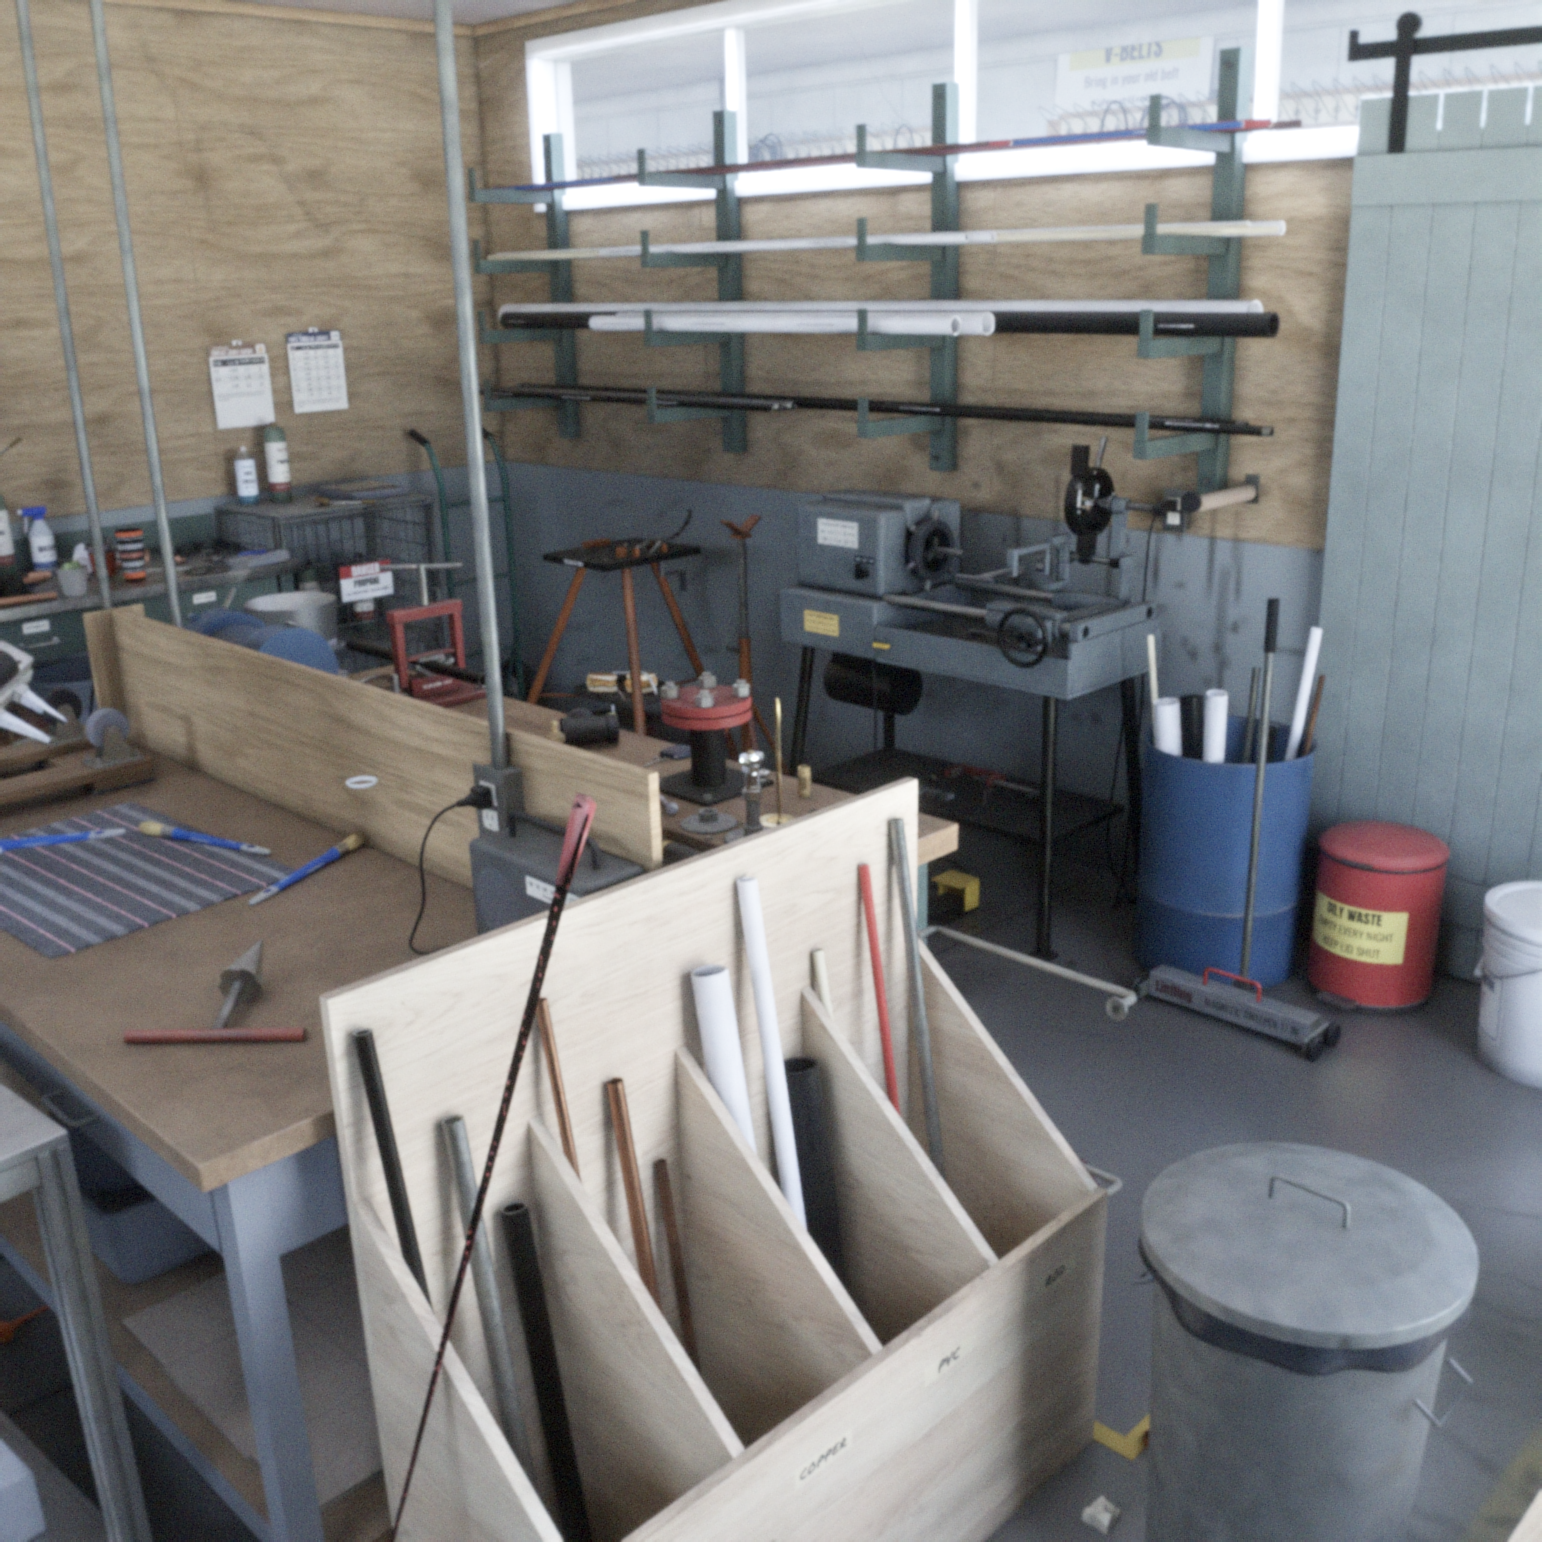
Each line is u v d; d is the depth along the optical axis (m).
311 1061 1.794
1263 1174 2.006
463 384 1.968
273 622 3.779
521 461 6.104
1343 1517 1.852
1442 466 3.548
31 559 4.905
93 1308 1.824
